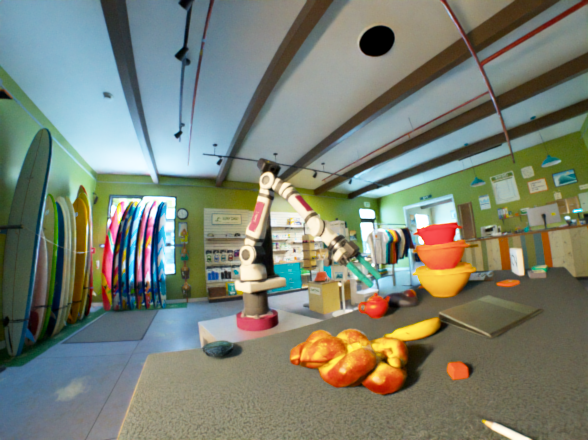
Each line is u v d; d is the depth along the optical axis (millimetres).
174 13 1122
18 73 1024
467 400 165
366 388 247
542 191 3149
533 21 938
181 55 1276
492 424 116
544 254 2133
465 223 4747
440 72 1660
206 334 681
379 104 2435
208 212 4845
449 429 135
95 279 3264
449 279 591
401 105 2585
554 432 83
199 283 4451
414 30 1375
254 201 5542
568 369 135
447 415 154
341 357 288
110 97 1781
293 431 178
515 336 254
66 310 1849
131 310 3168
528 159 3383
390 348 285
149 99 2045
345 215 7172
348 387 258
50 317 1537
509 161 3822
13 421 462
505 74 1627
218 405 225
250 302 716
